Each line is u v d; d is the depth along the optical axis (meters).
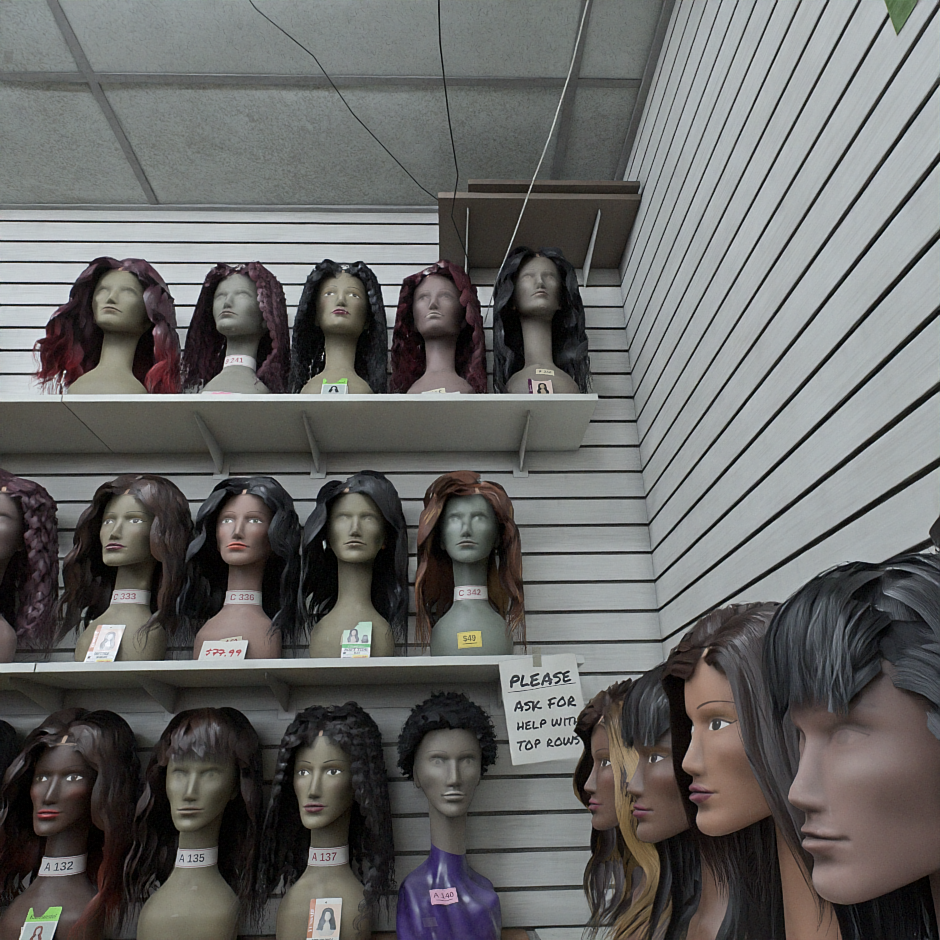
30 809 1.555
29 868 1.542
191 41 1.799
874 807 0.487
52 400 1.728
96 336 2.005
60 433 1.884
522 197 2.006
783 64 1.182
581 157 2.171
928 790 0.476
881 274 0.922
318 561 1.770
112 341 1.920
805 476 1.118
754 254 1.296
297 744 1.532
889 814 0.484
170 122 2.016
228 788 1.522
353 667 1.533
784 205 1.182
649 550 1.956
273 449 2.001
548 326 2.033
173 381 1.928
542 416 1.853
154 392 1.970
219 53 1.832
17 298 2.179
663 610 1.848
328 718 1.575
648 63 1.874
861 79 0.963
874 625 0.511
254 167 2.165
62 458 1.995
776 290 1.212
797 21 1.135
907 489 0.872
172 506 1.740
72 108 1.969
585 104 2.002
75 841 1.506
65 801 1.461
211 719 1.535
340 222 2.328
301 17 1.746
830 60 1.039
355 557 1.652
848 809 0.497
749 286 1.318
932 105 0.824
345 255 2.279
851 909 0.589
